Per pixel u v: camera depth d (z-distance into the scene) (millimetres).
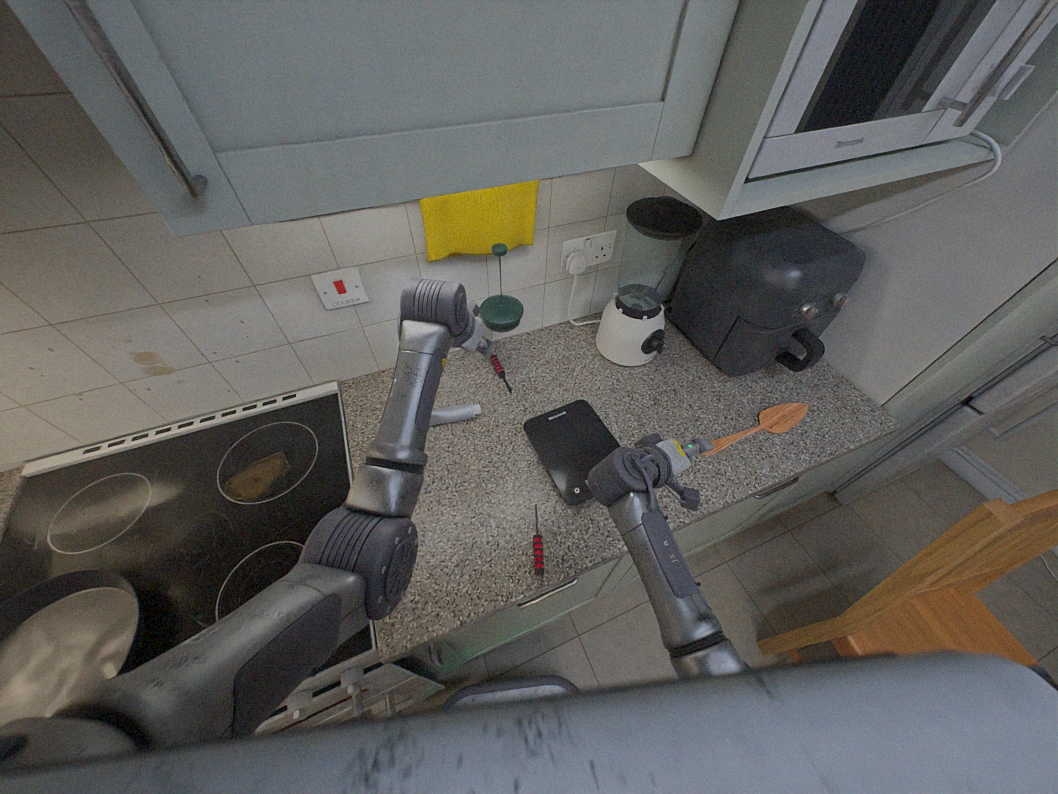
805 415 937
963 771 84
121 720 194
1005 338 887
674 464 604
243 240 675
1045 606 1501
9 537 728
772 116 476
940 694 93
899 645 1018
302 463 833
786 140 504
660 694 96
